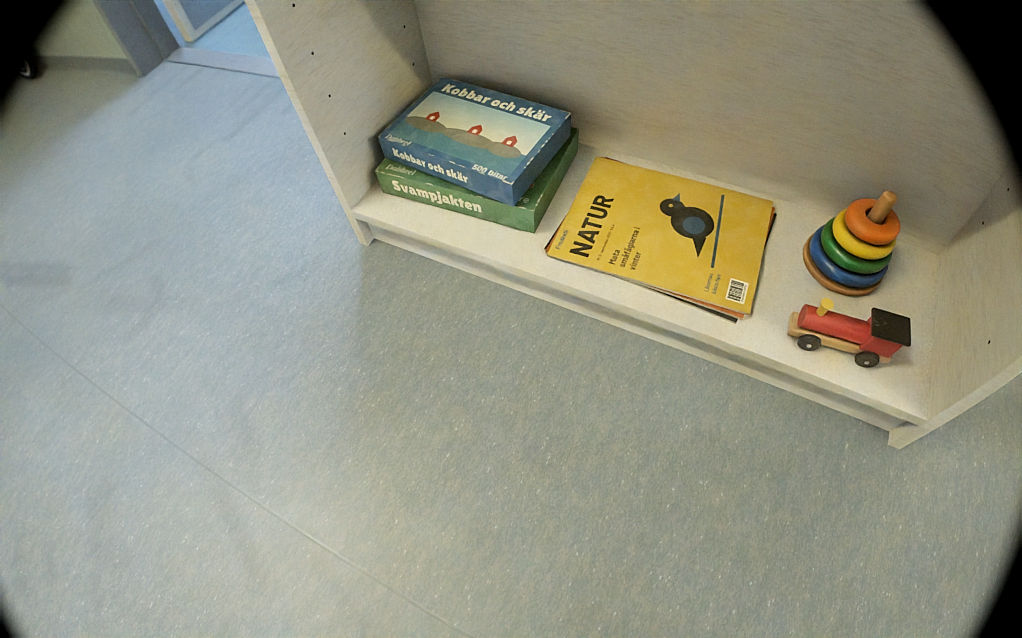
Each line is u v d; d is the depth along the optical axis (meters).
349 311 0.796
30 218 1.047
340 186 0.740
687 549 0.576
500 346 0.736
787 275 0.642
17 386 0.802
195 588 0.608
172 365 0.783
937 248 0.626
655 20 0.582
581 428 0.662
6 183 1.157
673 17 0.568
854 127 0.563
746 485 0.603
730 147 0.680
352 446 0.683
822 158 0.620
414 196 0.763
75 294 0.894
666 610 0.547
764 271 0.649
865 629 0.506
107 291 0.885
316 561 0.613
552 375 0.704
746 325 0.613
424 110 0.739
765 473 0.608
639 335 0.721
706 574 0.560
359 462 0.671
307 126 0.646
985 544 0.523
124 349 0.811
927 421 0.528
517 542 0.601
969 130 0.477
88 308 0.870
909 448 0.598
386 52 0.711
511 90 0.782
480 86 0.804
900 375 0.558
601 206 0.717
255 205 0.947
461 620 0.565
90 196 1.045
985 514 0.540
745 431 0.636
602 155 0.786
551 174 0.707
